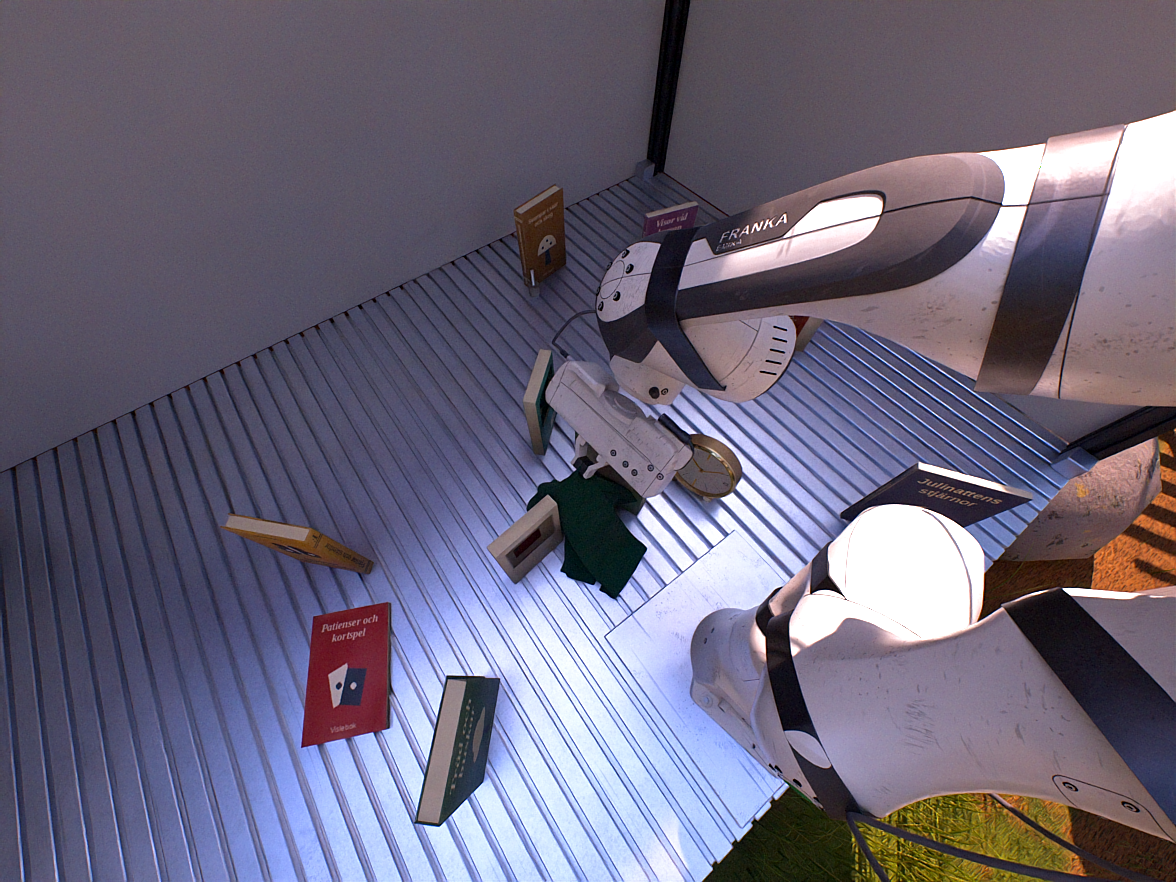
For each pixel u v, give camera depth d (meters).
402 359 0.946
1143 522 1.611
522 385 0.917
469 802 0.581
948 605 0.309
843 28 0.759
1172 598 0.205
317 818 0.585
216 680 0.656
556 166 1.080
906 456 0.811
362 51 0.712
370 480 0.809
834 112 0.837
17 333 0.706
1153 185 0.141
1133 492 1.289
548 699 0.635
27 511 0.793
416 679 0.662
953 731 0.239
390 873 0.548
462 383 0.912
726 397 0.386
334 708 0.624
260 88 0.672
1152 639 0.189
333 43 0.685
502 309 1.012
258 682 0.653
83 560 0.748
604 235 1.131
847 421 0.857
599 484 0.599
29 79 0.544
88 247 0.684
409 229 0.971
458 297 1.033
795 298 0.219
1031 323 0.166
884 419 0.850
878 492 0.659
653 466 0.490
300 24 0.649
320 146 0.768
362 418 0.875
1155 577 1.518
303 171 0.779
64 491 0.823
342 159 0.802
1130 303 0.147
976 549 0.337
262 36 0.635
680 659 0.643
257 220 0.791
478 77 0.839
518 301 1.023
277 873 0.550
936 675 0.247
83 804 0.590
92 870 0.557
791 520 0.759
